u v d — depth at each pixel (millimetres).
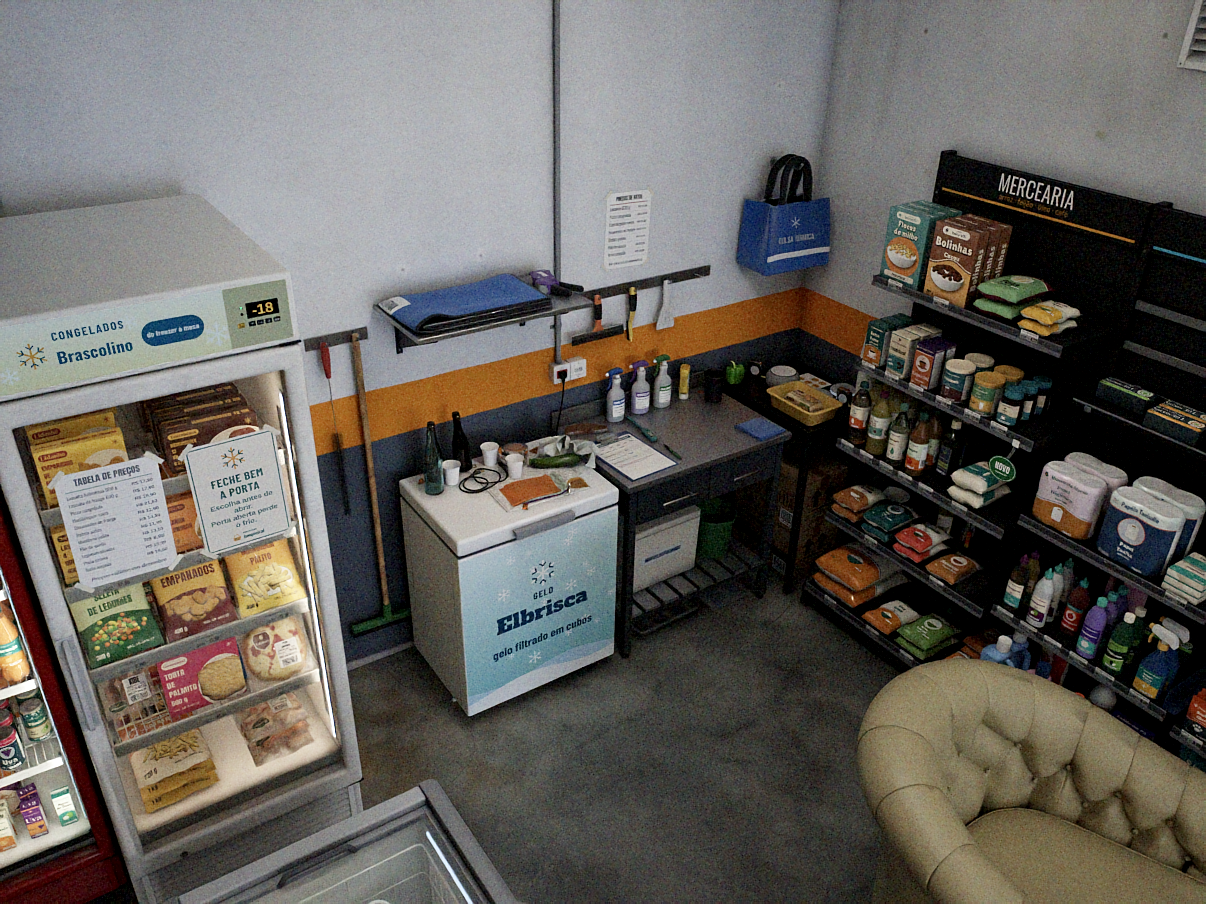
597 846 3271
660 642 4177
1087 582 3317
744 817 3387
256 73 2852
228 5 2738
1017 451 3763
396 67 3072
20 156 2612
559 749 3640
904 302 4080
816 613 4370
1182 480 3256
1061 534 3279
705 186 3968
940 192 3700
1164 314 3145
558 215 3603
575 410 4054
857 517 4068
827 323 4481
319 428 3448
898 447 3766
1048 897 2589
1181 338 3138
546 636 3728
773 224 4024
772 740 3701
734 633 4238
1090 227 3250
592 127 3558
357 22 2950
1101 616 3220
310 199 3094
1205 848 2655
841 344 4442
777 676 4008
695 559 4340
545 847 3263
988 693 2779
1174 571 2981
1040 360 3579
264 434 2340
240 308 2177
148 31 2657
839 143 4147
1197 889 2652
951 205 3722
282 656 2769
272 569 2655
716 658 4096
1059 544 3277
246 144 2918
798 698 3900
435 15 3072
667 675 4000
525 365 3838
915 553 3834
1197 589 2935
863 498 4075
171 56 2712
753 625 4288
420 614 3836
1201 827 2653
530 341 3803
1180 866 2759
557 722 3759
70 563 2308
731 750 3654
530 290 3395
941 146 3736
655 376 4255
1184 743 3064
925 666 2815
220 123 2854
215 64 2782
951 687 2744
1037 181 3363
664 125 3731
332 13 2900
